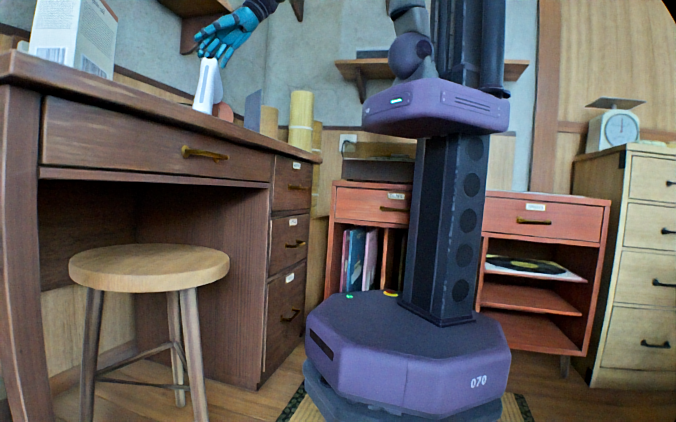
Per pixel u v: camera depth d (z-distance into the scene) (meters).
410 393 0.673
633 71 1.290
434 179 0.899
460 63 0.825
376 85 1.636
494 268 1.160
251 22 0.783
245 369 0.954
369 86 1.645
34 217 0.336
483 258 1.115
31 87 0.319
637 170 0.947
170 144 0.531
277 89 1.778
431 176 0.909
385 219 1.195
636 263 0.965
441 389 0.654
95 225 0.884
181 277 0.559
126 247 0.719
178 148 0.550
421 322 0.883
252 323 0.936
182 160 0.562
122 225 0.974
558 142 1.406
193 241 0.971
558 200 1.035
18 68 0.275
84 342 0.598
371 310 0.949
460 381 0.671
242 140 0.707
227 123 0.630
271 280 0.959
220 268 0.637
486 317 0.946
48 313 0.785
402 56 0.790
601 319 1.019
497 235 1.098
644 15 1.242
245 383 0.958
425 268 0.923
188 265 0.610
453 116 0.689
